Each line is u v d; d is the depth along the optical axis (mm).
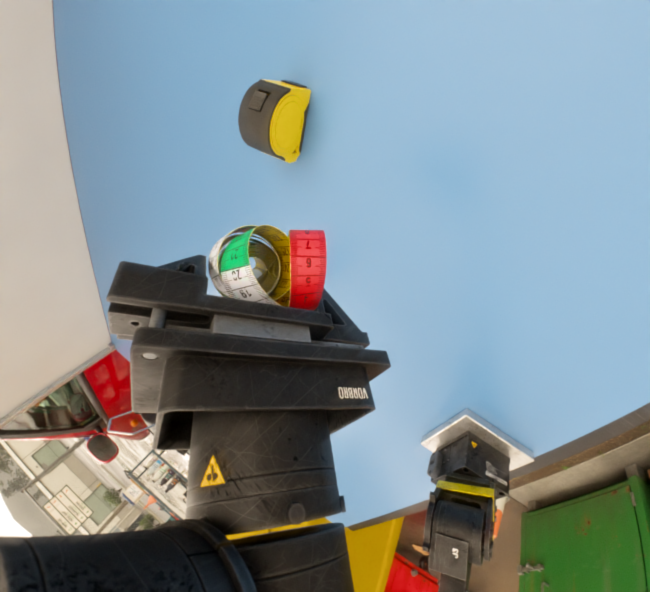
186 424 134
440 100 295
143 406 127
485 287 370
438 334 437
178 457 5328
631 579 875
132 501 3383
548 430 427
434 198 347
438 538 355
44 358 922
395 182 359
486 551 332
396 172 352
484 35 250
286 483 89
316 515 88
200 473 93
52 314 866
